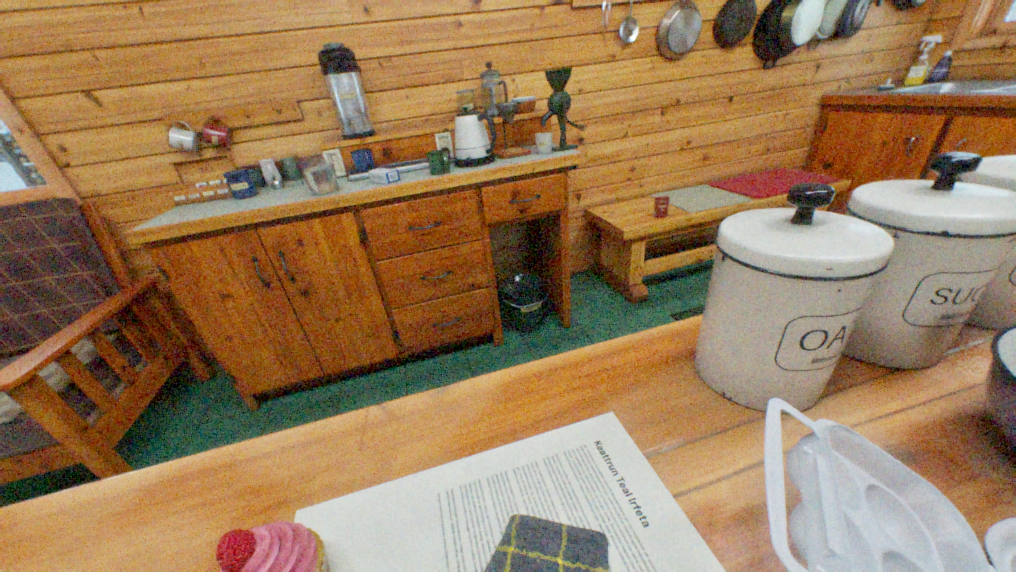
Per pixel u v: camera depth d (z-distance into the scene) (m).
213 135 1.532
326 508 0.306
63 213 1.436
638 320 1.951
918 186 0.337
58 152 1.503
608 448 0.325
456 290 1.656
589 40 1.832
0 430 1.148
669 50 1.909
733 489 0.283
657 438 0.328
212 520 0.309
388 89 1.705
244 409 1.704
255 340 1.515
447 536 0.276
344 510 0.303
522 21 1.719
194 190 1.476
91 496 0.343
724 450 0.312
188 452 1.521
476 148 1.475
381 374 1.808
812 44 2.159
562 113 1.507
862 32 2.208
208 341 1.486
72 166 1.538
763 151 2.421
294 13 1.495
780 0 1.916
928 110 1.914
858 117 2.192
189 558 0.284
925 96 1.889
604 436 0.336
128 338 1.510
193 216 1.296
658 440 0.327
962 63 2.197
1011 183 0.348
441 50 1.690
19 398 1.089
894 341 0.352
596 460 0.316
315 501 0.313
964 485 0.267
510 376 0.418
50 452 1.205
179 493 0.335
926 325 0.335
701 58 2.023
